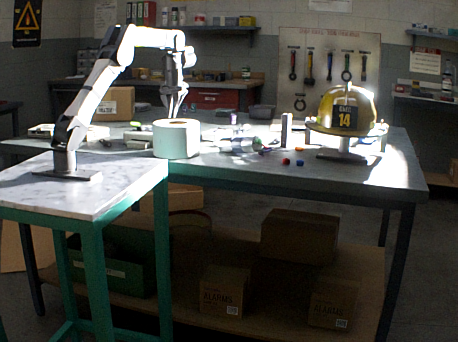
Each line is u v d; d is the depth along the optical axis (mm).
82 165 1247
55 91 4267
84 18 4605
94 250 913
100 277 938
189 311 1708
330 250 2060
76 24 4577
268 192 1368
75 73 4722
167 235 1384
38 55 4069
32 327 1792
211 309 1686
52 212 913
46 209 915
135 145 1551
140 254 2095
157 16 4331
